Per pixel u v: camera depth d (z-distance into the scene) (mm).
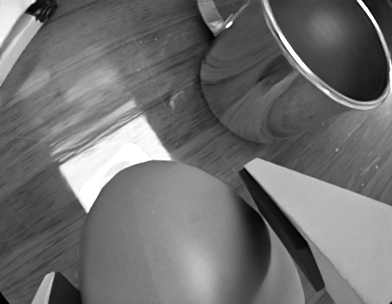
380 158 283
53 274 72
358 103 140
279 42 132
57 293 65
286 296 60
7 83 177
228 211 63
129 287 53
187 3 241
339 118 271
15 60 180
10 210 162
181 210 59
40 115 182
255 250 60
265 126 194
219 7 251
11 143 171
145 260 54
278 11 217
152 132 206
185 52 229
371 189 268
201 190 64
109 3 217
